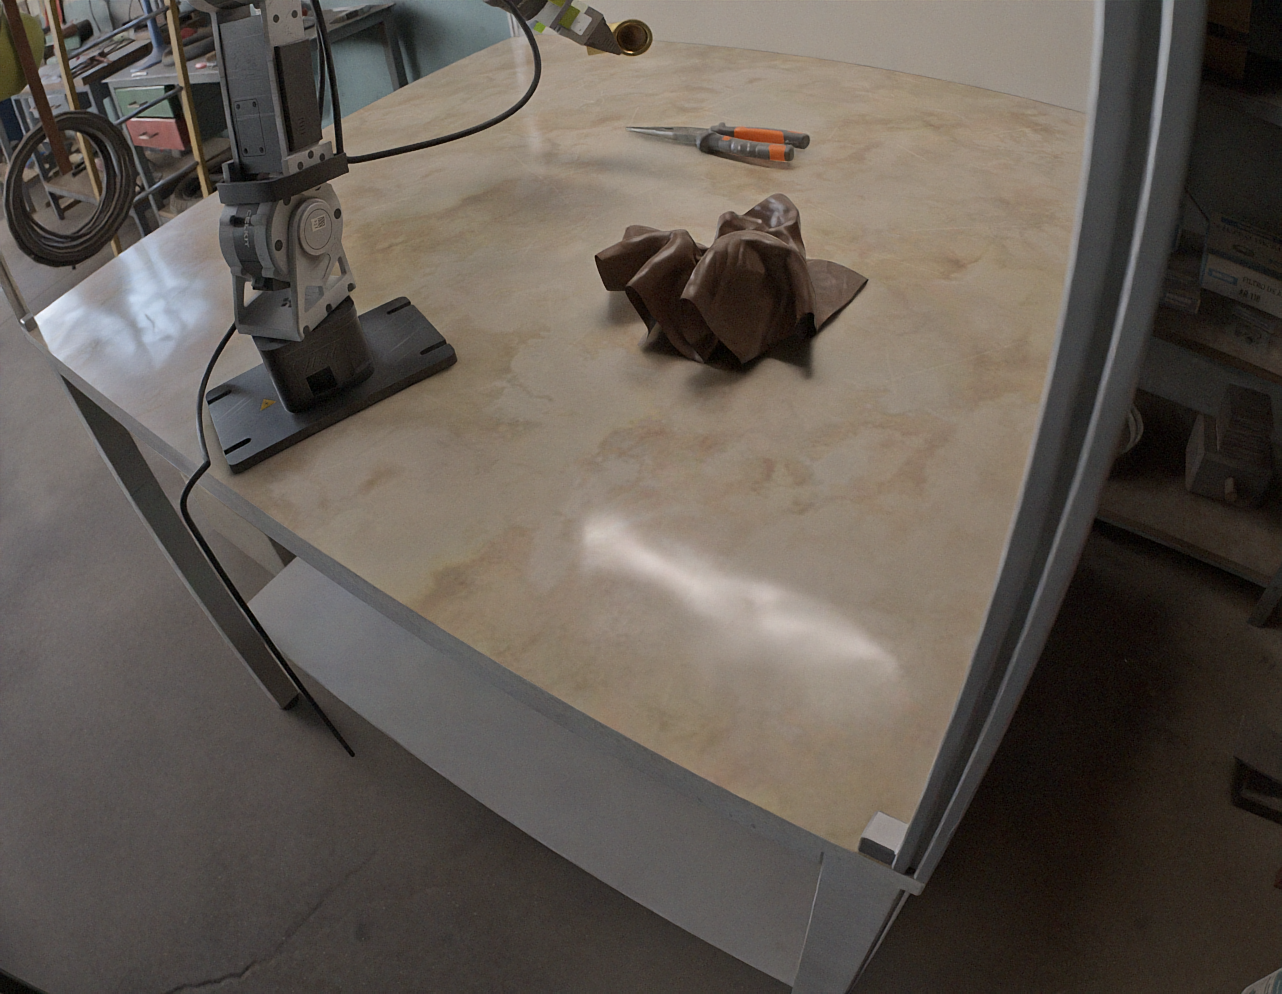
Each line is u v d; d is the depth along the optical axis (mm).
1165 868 1087
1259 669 1304
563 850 1061
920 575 499
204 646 1673
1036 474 188
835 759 421
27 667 1661
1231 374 1535
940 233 783
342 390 685
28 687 1617
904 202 835
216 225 1032
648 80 1191
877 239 783
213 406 700
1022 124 979
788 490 563
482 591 531
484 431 643
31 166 4257
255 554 1796
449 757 1182
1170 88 115
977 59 1057
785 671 465
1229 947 950
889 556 513
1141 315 147
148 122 2583
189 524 639
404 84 2479
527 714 1224
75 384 916
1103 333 160
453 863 1291
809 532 535
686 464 592
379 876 1279
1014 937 1073
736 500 562
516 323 743
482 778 1152
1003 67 1041
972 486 545
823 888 466
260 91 552
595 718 457
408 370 695
